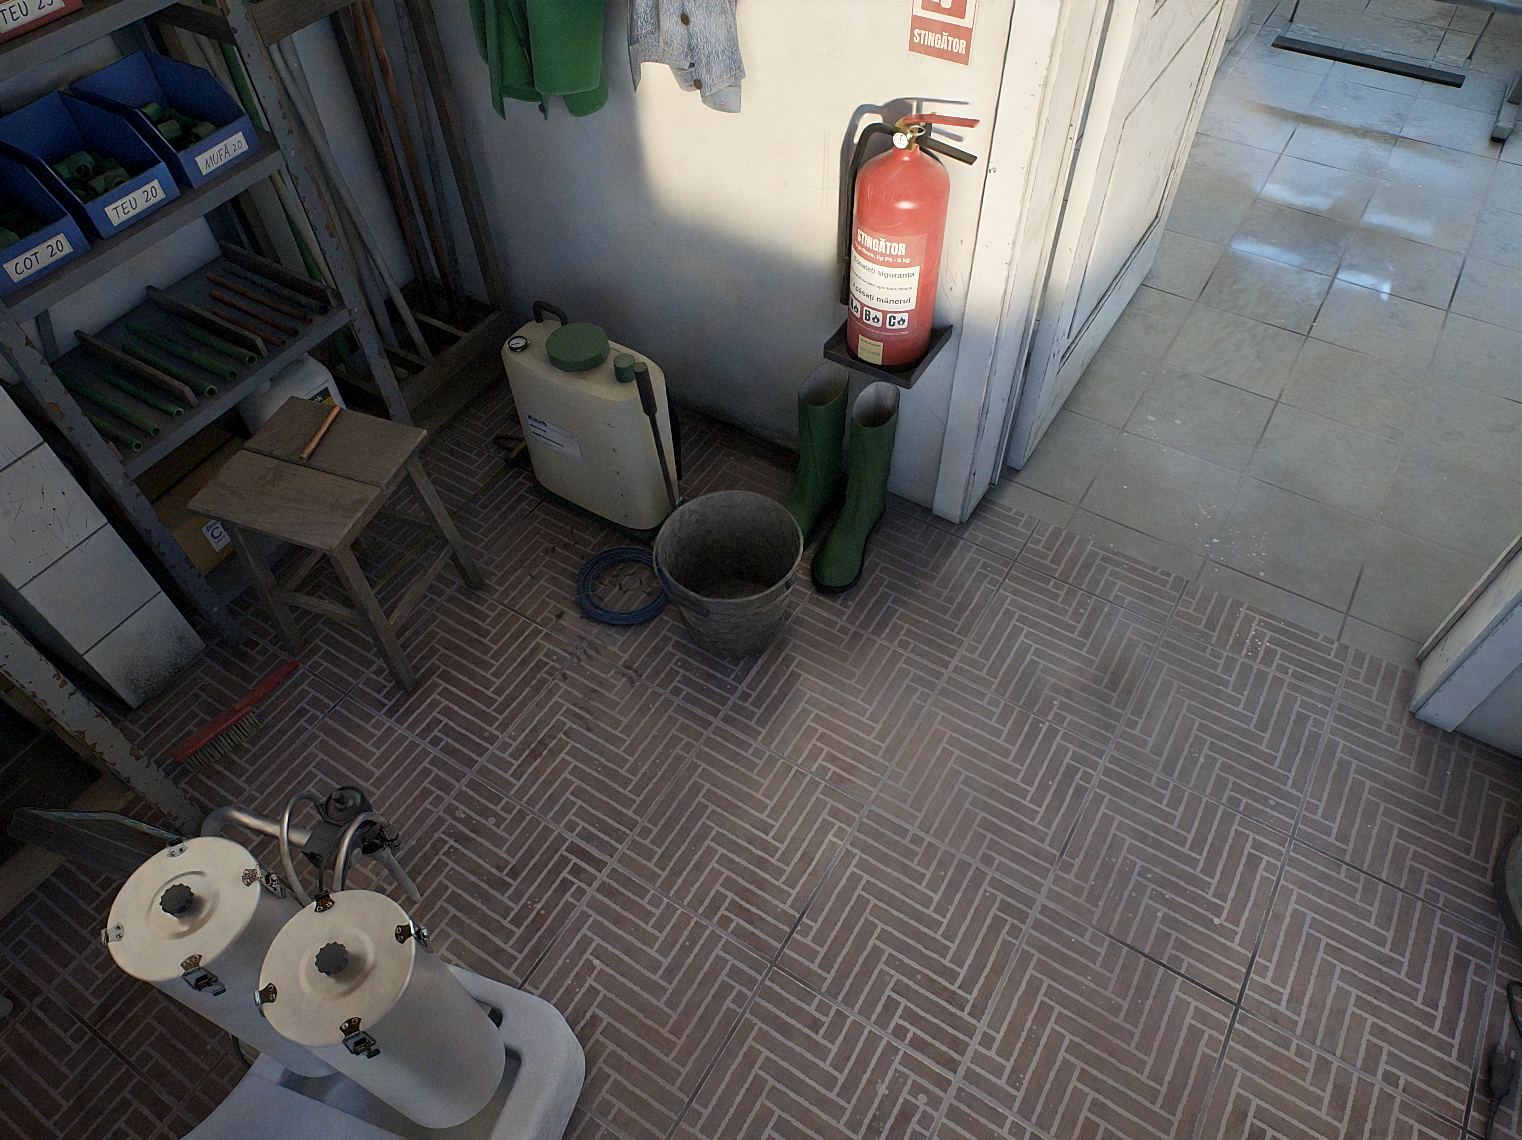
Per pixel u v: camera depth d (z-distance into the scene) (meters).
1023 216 1.734
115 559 1.909
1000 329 1.921
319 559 2.329
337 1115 1.432
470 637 2.182
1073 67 1.604
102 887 1.854
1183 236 3.034
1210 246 3.000
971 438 2.138
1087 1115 1.585
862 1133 1.577
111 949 1.060
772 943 1.762
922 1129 1.578
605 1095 1.619
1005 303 1.875
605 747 2.008
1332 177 3.213
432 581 2.281
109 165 1.724
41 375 1.604
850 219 1.811
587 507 2.336
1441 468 2.422
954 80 1.635
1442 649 1.984
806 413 2.110
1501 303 2.802
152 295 2.057
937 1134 1.573
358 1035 0.997
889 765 1.969
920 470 2.309
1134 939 1.751
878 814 1.906
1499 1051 1.611
